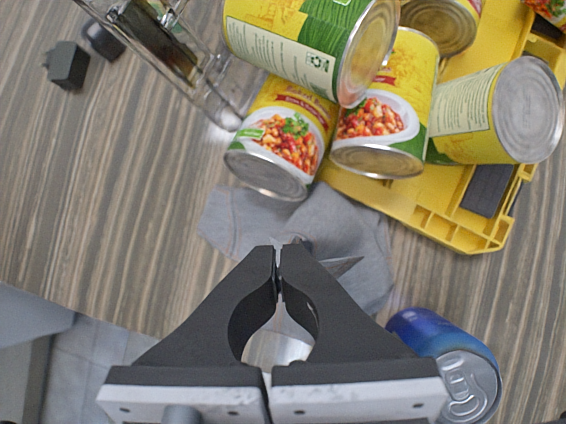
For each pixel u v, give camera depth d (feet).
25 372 3.182
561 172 0.989
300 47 0.635
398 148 0.743
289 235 0.631
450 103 0.796
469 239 1.001
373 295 0.957
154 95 1.227
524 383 0.937
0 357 2.853
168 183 1.177
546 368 0.931
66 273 1.200
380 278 0.959
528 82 0.691
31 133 1.297
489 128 0.690
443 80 1.072
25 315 2.900
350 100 0.738
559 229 0.972
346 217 0.852
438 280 1.012
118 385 0.259
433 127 0.864
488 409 0.609
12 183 1.285
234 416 0.255
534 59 0.684
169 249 1.150
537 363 0.937
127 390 0.254
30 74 1.336
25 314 2.899
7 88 1.349
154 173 1.190
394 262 1.038
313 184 1.053
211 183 1.154
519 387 0.937
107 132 1.239
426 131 0.793
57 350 3.733
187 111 1.198
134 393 0.252
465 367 0.625
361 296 0.960
